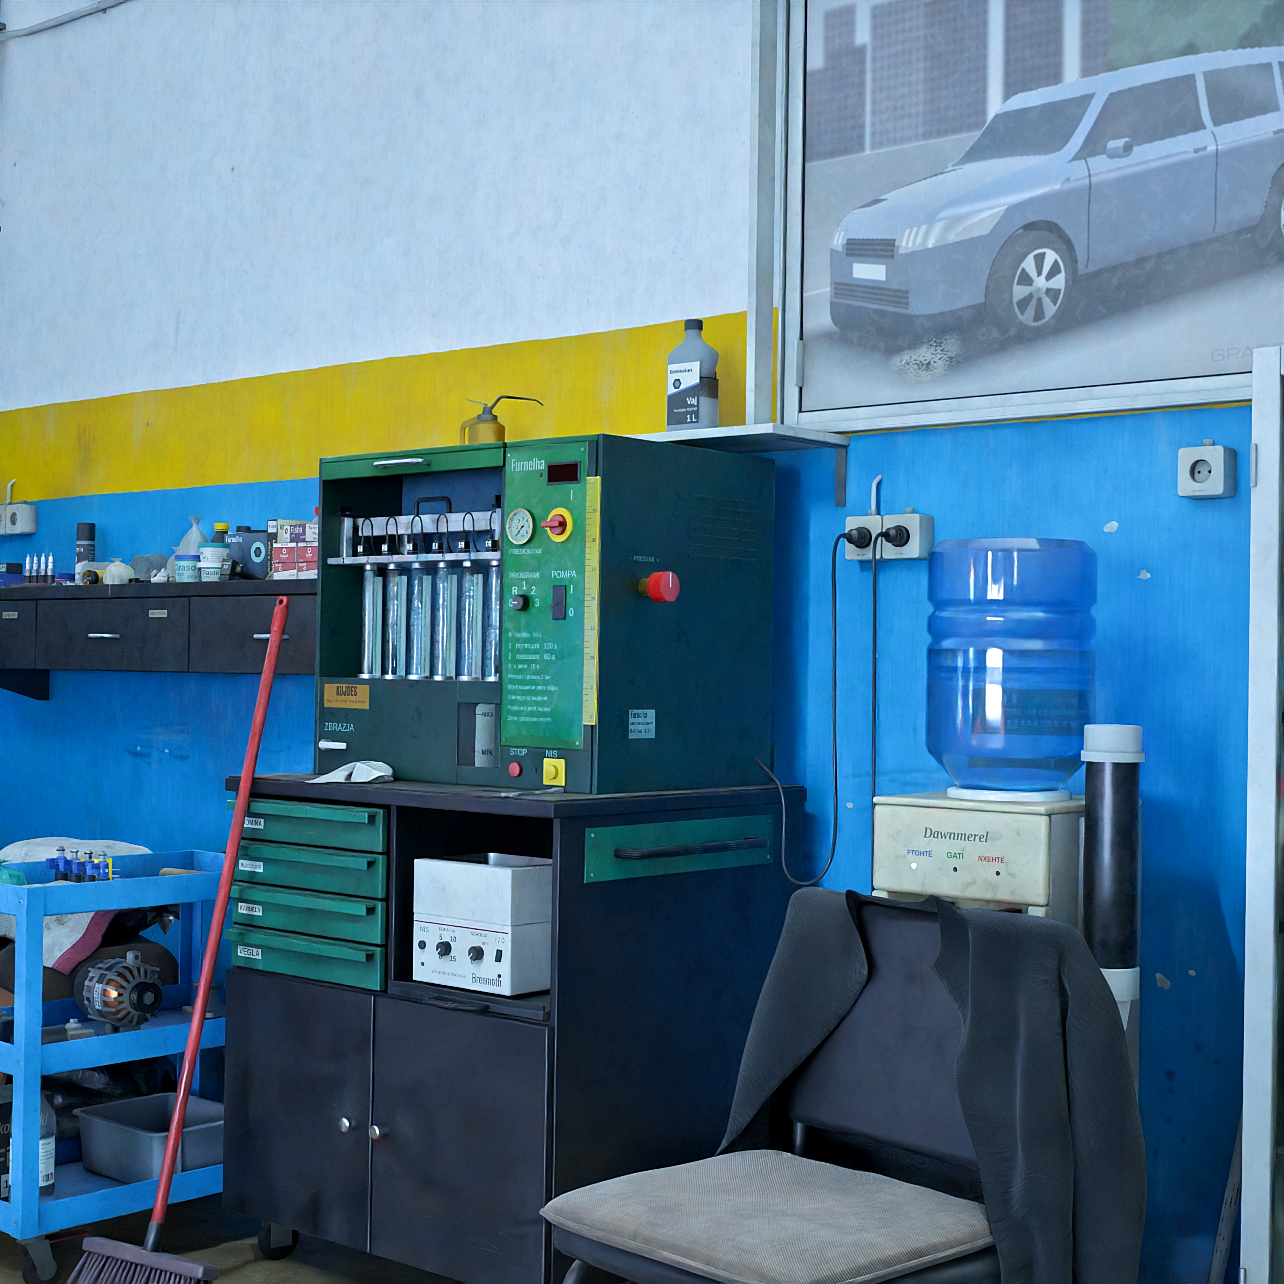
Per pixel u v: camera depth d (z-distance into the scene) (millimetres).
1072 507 3468
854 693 3762
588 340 4229
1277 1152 2801
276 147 4933
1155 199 3356
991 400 3548
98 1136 3903
